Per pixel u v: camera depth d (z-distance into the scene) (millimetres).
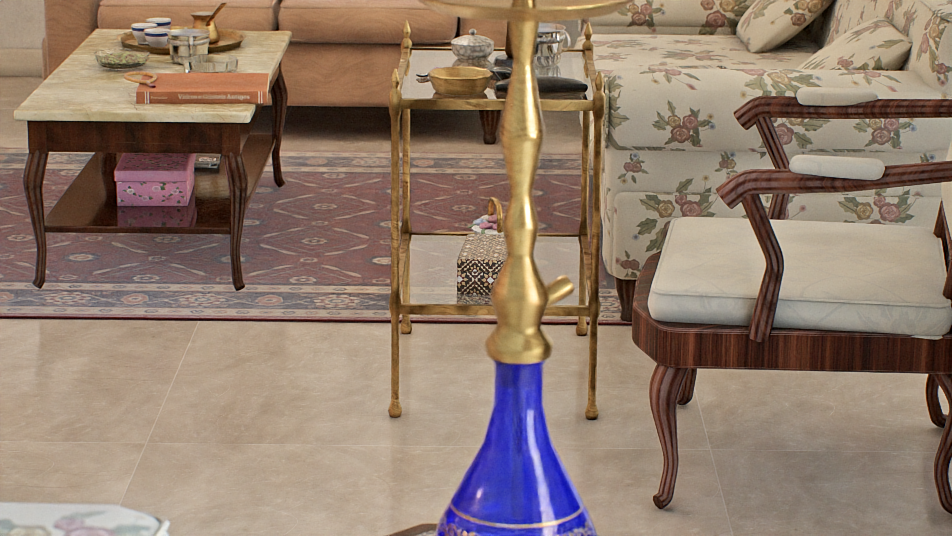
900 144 4990
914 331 3949
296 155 6747
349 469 4255
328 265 5587
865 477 4240
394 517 4028
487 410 4584
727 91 4972
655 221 5043
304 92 6881
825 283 4010
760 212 3866
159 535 2061
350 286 5411
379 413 4560
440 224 5982
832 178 3847
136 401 4617
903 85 4980
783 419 4548
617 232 5055
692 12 6439
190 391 4680
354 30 6785
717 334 3967
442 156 6753
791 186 3851
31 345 4969
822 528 3997
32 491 4133
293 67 6862
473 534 2311
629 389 4719
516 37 2232
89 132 5250
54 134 5252
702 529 3987
